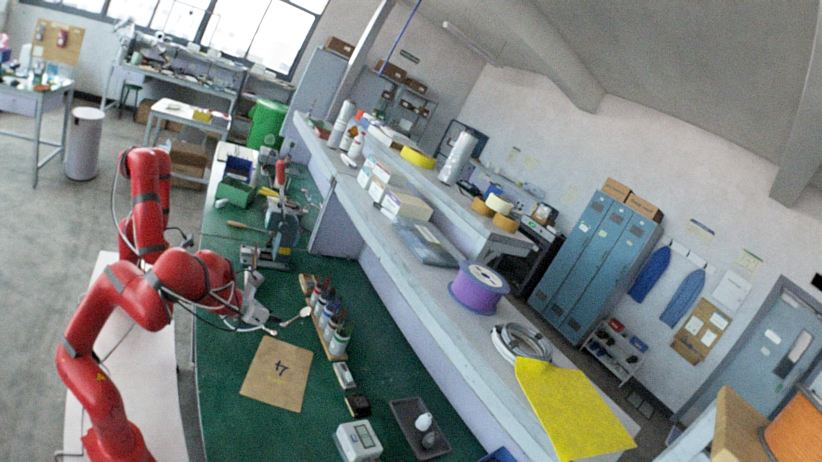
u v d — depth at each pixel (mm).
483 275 862
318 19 4089
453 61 5850
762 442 220
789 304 2519
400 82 5113
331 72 2255
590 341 3992
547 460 491
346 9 4238
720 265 3042
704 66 2157
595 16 2506
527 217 4345
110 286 357
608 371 3602
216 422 529
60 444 450
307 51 4278
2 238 673
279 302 1004
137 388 508
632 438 582
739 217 2948
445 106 6318
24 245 808
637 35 2402
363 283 1404
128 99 2885
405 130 5644
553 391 631
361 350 1026
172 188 2326
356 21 4442
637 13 2080
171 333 712
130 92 2861
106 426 282
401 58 5250
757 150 2749
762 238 2732
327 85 2294
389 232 992
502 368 633
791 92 1566
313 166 2322
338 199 1339
